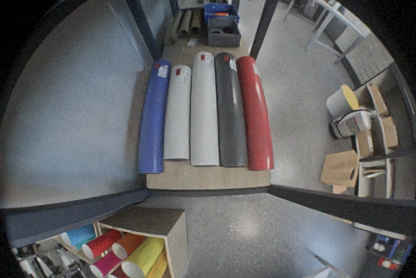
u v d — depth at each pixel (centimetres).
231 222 75.1
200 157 49.7
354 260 63.3
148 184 60.0
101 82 35.3
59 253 43.1
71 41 12.3
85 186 31.0
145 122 51.3
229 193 61.5
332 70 93.7
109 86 40.9
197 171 61.0
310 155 80.3
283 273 68.6
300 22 109.5
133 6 24.5
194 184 60.2
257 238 73.6
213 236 73.9
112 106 45.7
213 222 75.1
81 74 23.7
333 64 95.8
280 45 94.6
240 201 76.7
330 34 97.4
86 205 22.1
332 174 66.7
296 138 81.7
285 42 96.0
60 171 20.7
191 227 74.6
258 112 52.0
